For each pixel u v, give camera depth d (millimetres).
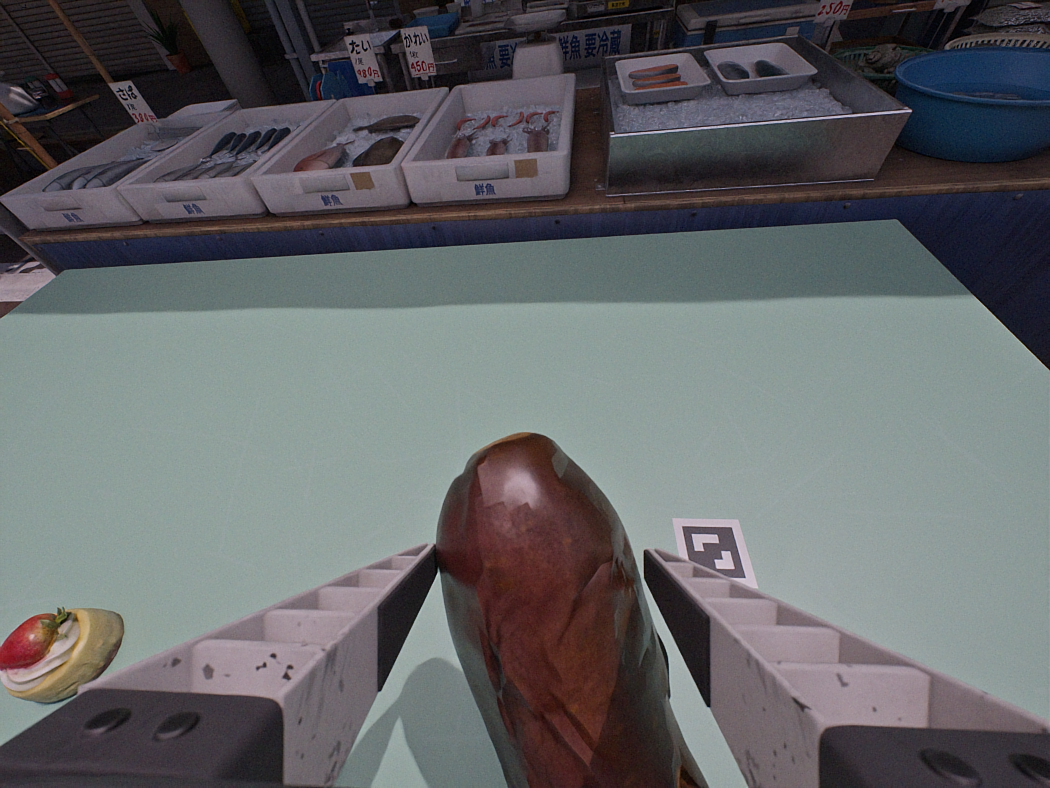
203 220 1078
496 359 612
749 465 459
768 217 859
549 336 631
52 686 368
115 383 680
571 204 903
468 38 2170
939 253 876
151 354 719
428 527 456
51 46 5603
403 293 749
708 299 642
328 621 84
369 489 496
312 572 439
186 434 588
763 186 852
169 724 51
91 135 3443
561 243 794
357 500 488
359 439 546
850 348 548
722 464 463
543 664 109
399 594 101
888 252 664
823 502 424
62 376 709
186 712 53
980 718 58
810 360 543
